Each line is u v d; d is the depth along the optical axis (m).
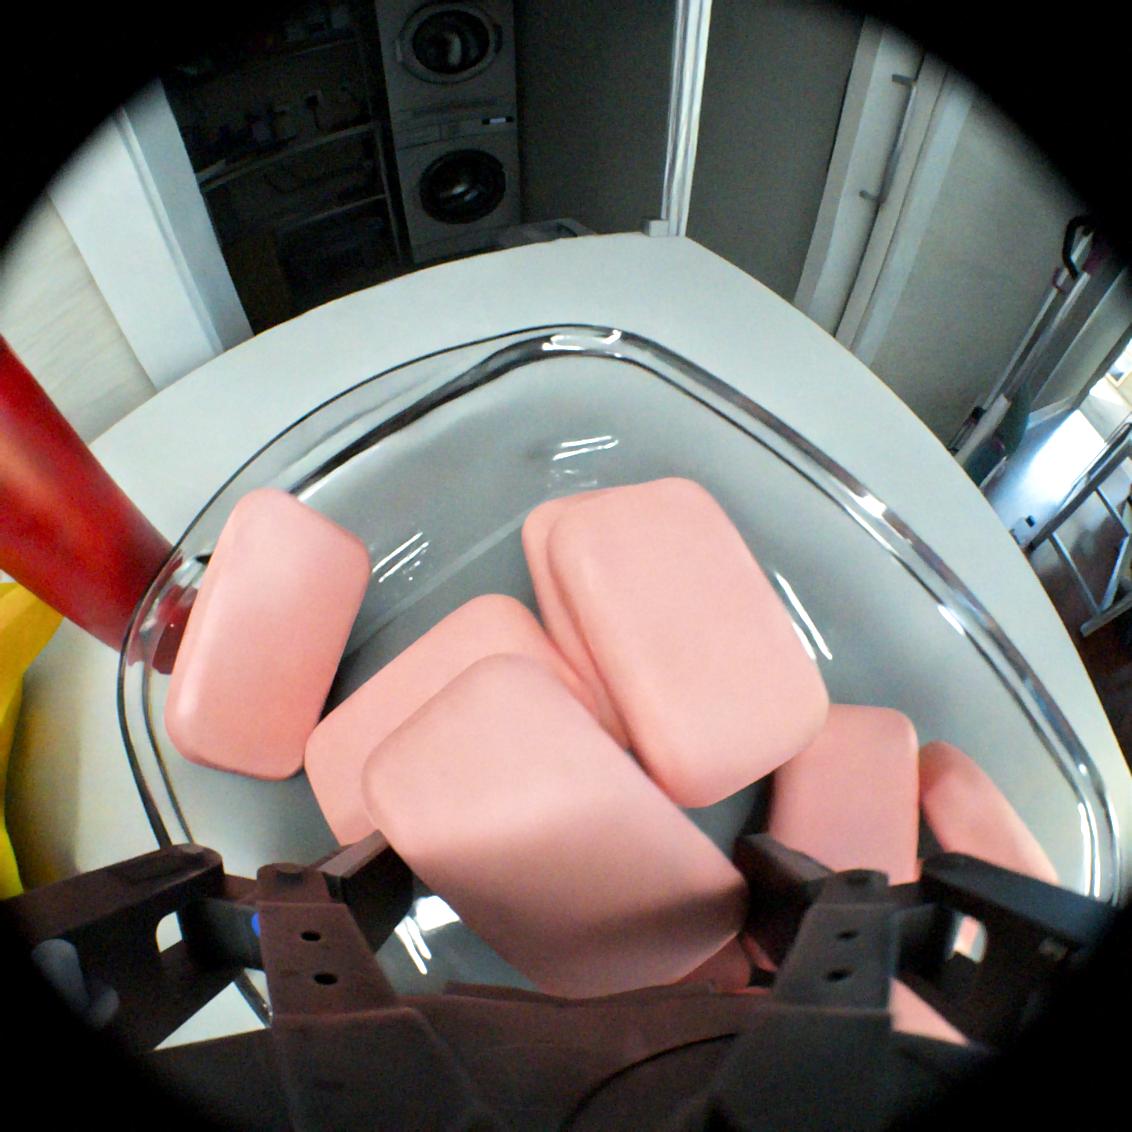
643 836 0.080
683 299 0.284
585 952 0.074
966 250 0.477
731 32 0.466
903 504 0.200
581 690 0.116
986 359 0.852
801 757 0.119
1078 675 0.148
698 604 0.111
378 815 0.085
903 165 0.336
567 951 0.074
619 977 0.072
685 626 0.109
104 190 0.127
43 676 0.150
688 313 0.274
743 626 0.109
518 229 1.364
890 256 0.469
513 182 1.804
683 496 0.127
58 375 0.211
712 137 0.766
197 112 0.962
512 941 0.076
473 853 0.080
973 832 0.082
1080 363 1.283
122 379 0.264
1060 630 0.162
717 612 0.110
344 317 0.282
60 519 0.083
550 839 0.080
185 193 0.205
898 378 0.786
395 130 1.317
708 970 0.089
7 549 0.067
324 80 1.192
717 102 0.664
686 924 0.075
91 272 0.166
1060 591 1.124
